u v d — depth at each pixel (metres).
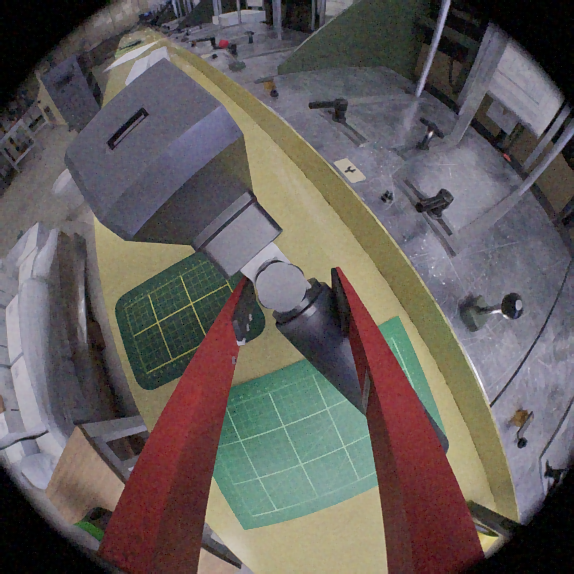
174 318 0.278
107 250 0.315
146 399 0.247
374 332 0.062
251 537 0.187
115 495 0.259
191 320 0.278
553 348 0.196
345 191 0.279
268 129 0.374
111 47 3.426
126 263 0.306
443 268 0.236
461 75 0.317
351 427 0.237
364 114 0.327
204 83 0.486
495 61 0.136
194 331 0.274
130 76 0.566
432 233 0.250
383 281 0.295
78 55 0.733
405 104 0.351
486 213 0.257
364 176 0.275
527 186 0.249
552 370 0.186
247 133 0.390
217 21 0.680
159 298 0.287
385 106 0.342
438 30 0.192
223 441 0.232
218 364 0.063
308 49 0.339
